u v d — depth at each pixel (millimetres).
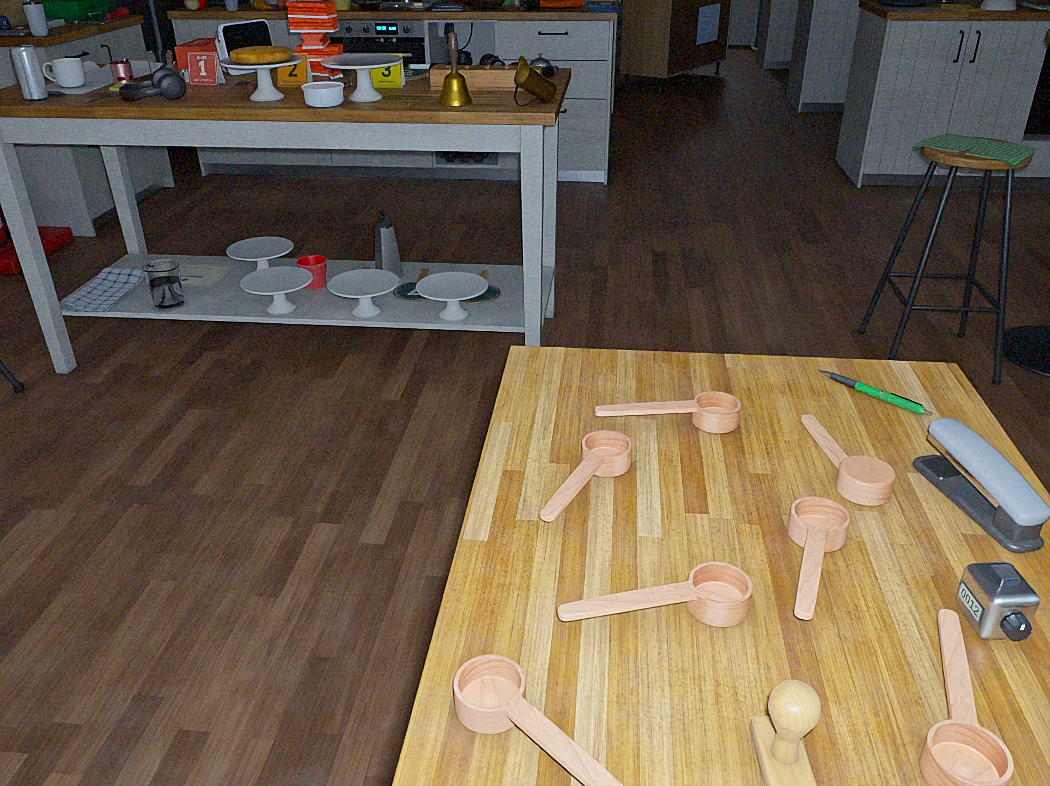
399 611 1996
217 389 2919
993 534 774
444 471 2486
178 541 2222
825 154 5552
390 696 1782
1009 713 611
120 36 4419
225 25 2874
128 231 3401
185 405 2827
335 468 2504
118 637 1932
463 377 2979
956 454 810
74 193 4168
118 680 1824
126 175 3320
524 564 752
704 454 900
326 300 3022
